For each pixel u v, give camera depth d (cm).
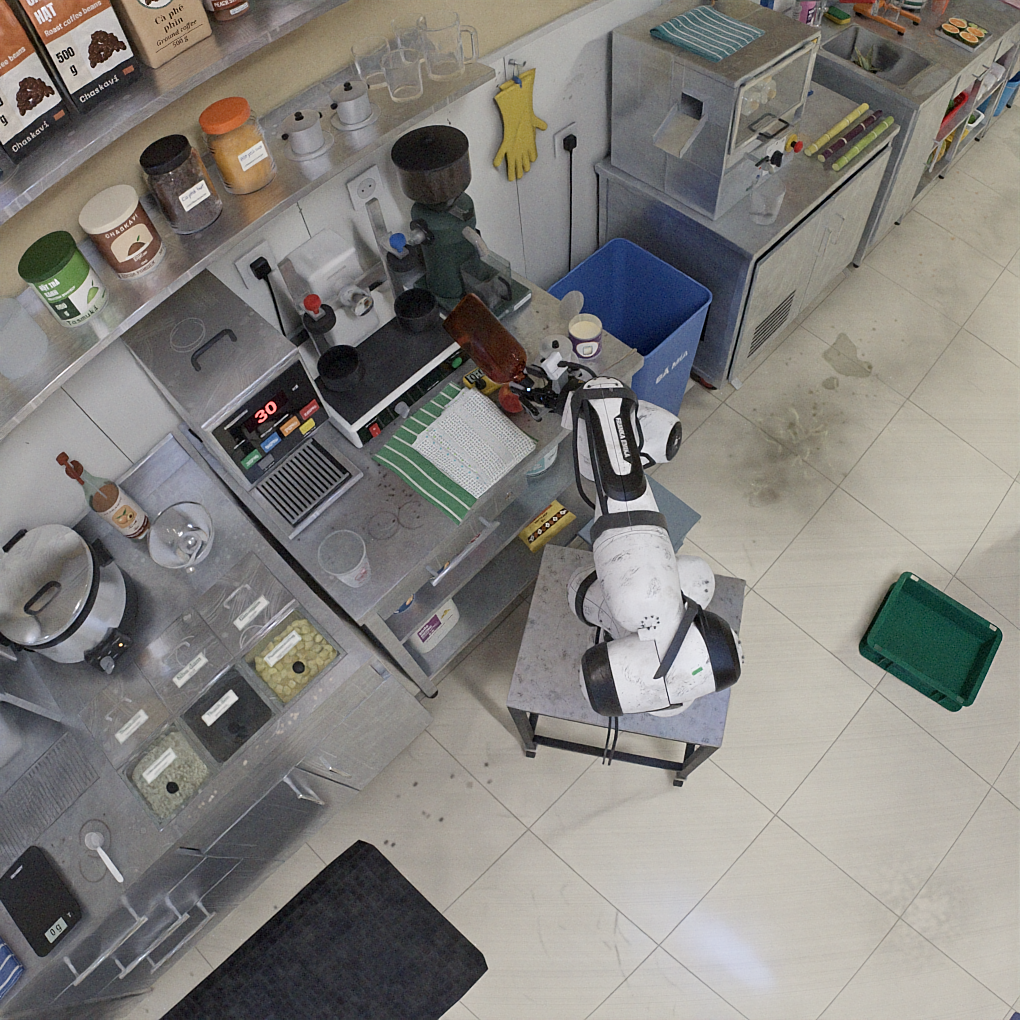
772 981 187.5
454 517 160.4
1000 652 223.9
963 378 270.6
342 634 150.7
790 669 227.5
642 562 99.4
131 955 155.7
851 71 228.3
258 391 123.4
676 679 97.3
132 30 88.4
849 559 241.8
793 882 199.6
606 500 105.6
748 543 246.6
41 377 107.7
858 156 214.7
